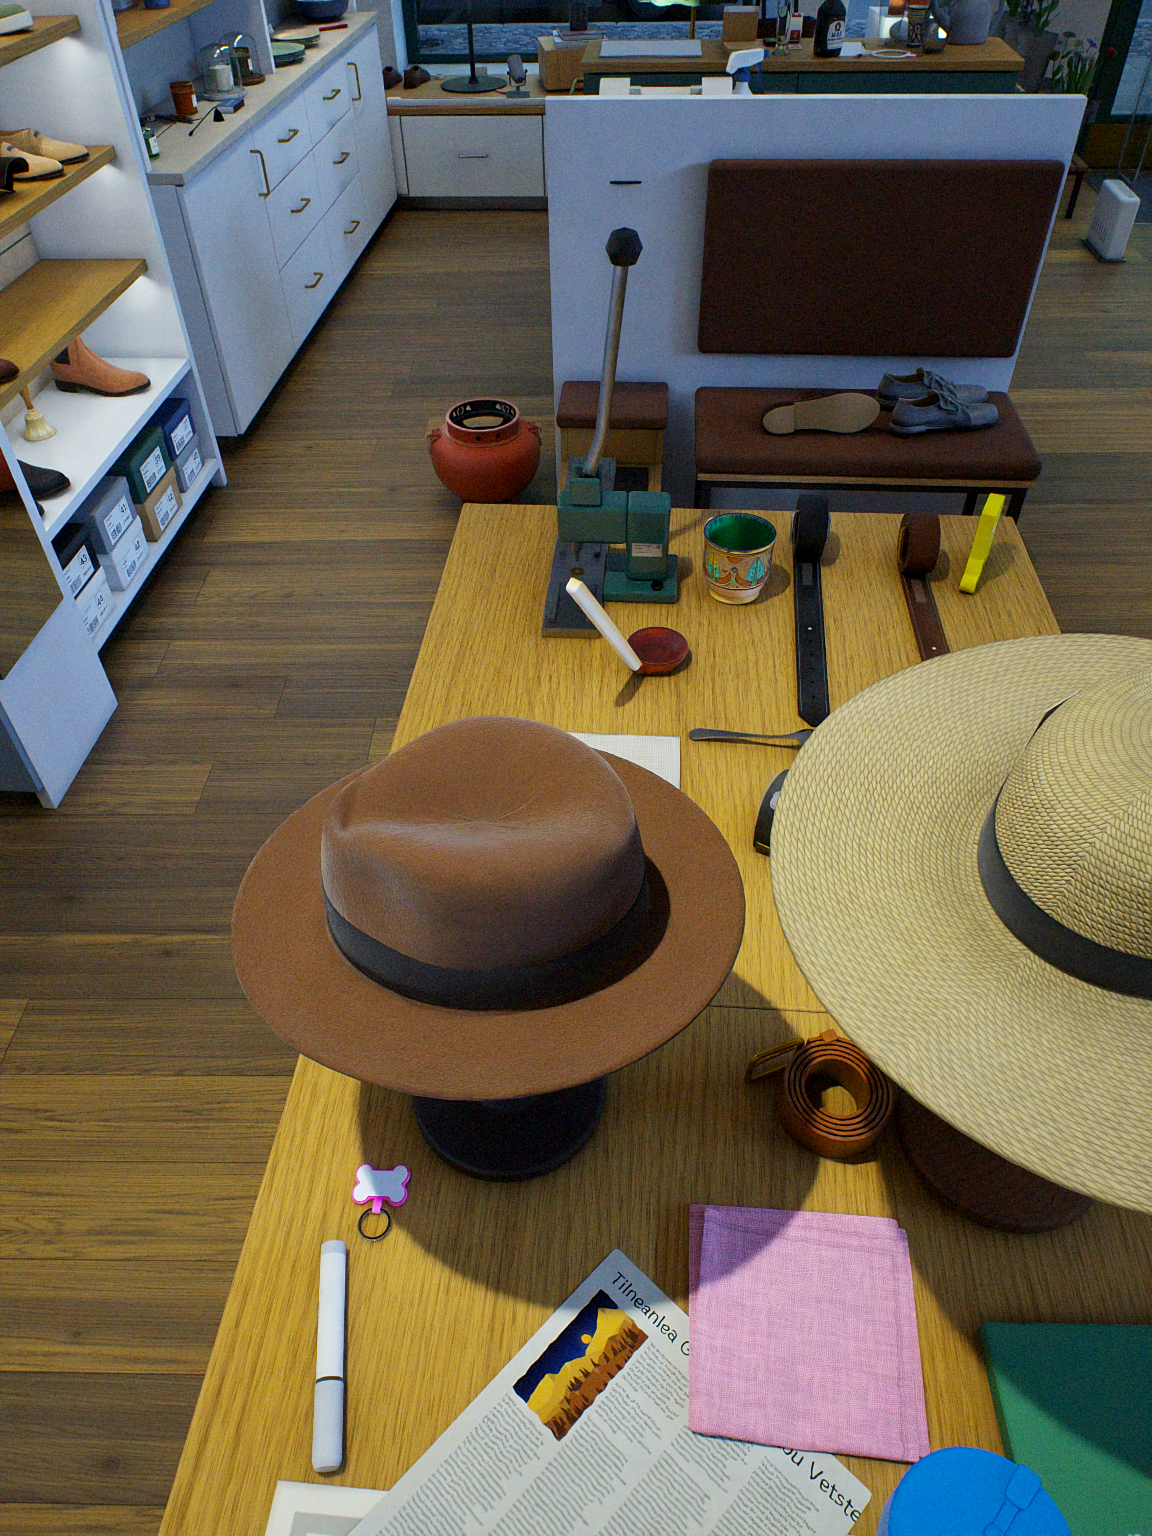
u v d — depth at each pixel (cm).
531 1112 78.8
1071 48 526.4
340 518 322.1
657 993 60.3
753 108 241.1
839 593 129.6
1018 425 260.3
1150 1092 47.8
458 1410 66.5
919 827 59.9
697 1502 62.6
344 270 448.9
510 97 500.4
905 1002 51.4
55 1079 186.4
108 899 215.9
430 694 117.4
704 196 254.9
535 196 527.3
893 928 54.8
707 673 119.0
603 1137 79.5
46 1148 177.1
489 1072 56.6
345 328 429.8
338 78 429.0
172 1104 182.5
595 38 509.1
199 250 308.6
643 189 255.0
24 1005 197.8
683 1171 77.4
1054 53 480.4
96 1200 170.5
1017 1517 51.1
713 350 276.4
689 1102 81.4
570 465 151.5
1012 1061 49.0
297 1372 68.3
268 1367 68.5
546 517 144.0
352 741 248.9
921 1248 73.0
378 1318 70.6
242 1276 72.7
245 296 344.1
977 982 52.4
